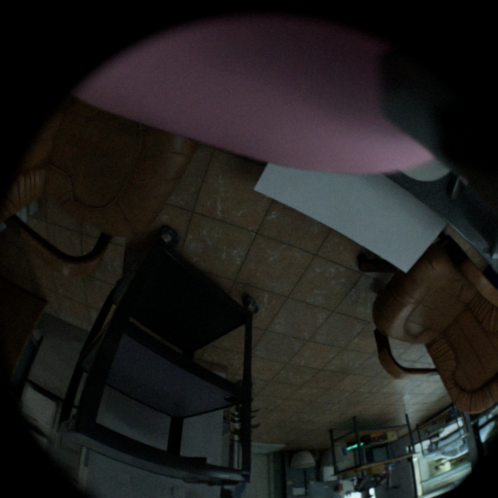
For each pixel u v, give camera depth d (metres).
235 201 1.161
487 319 0.874
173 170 0.629
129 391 1.058
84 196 0.641
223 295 1.300
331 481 4.265
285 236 1.293
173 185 0.688
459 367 1.006
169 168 0.615
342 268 1.430
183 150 0.592
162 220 1.207
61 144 0.496
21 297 1.424
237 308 1.343
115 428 1.290
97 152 0.553
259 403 2.621
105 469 1.022
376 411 3.120
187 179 1.074
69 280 1.440
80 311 1.652
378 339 1.190
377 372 2.277
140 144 0.561
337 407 2.826
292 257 1.378
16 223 0.485
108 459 1.091
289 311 1.650
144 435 1.362
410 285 0.938
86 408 0.475
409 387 2.664
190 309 1.348
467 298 0.977
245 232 1.274
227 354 1.963
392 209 0.752
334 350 1.963
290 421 3.084
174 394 1.032
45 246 0.549
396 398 2.862
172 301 1.308
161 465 0.554
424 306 1.013
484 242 0.453
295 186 0.713
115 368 0.908
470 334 0.980
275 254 1.364
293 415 2.921
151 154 0.576
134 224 0.725
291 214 1.212
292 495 3.651
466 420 3.371
